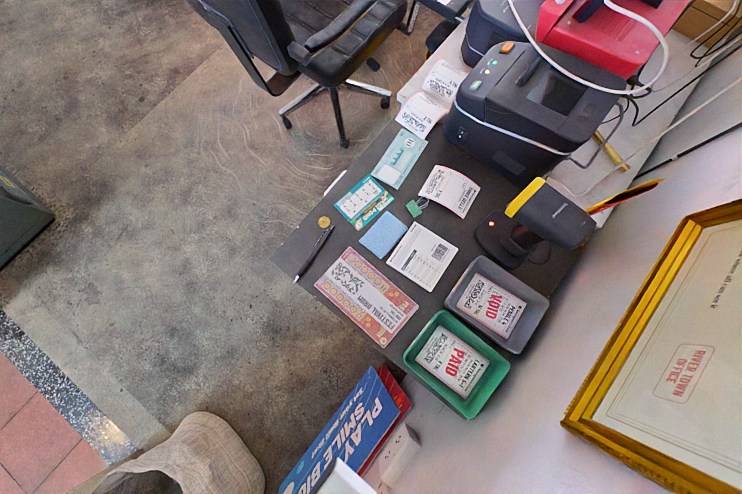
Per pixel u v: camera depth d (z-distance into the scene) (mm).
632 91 419
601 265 499
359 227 567
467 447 477
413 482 549
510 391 480
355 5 791
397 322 522
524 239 483
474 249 557
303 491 953
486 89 469
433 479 499
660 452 233
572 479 291
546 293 538
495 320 525
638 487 239
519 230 486
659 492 225
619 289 420
